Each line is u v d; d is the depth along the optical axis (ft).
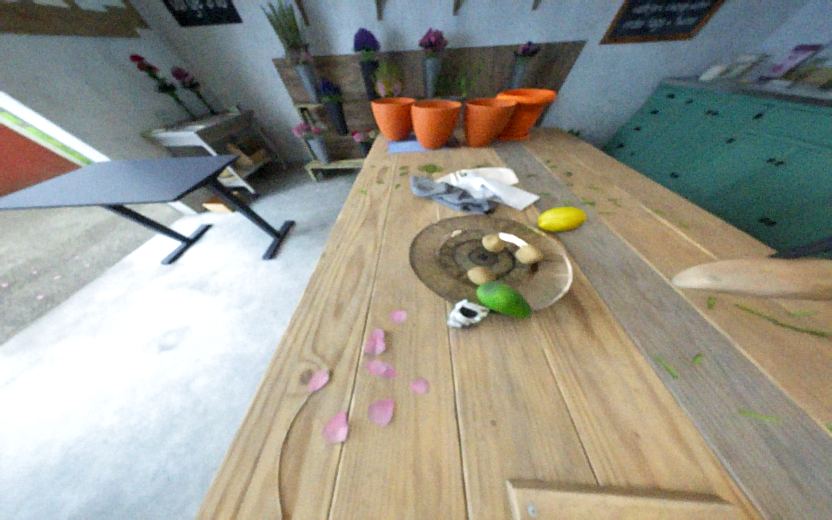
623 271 1.229
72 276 4.951
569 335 0.977
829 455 0.671
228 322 3.914
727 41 5.597
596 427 0.742
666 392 0.806
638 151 7.059
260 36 5.805
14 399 3.144
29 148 8.848
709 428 0.728
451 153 2.697
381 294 1.185
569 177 2.094
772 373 0.836
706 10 5.097
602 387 0.826
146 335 3.796
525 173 2.199
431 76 5.850
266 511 0.637
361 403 0.822
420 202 1.873
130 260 5.270
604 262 1.285
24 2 3.701
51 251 5.662
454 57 6.074
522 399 0.810
